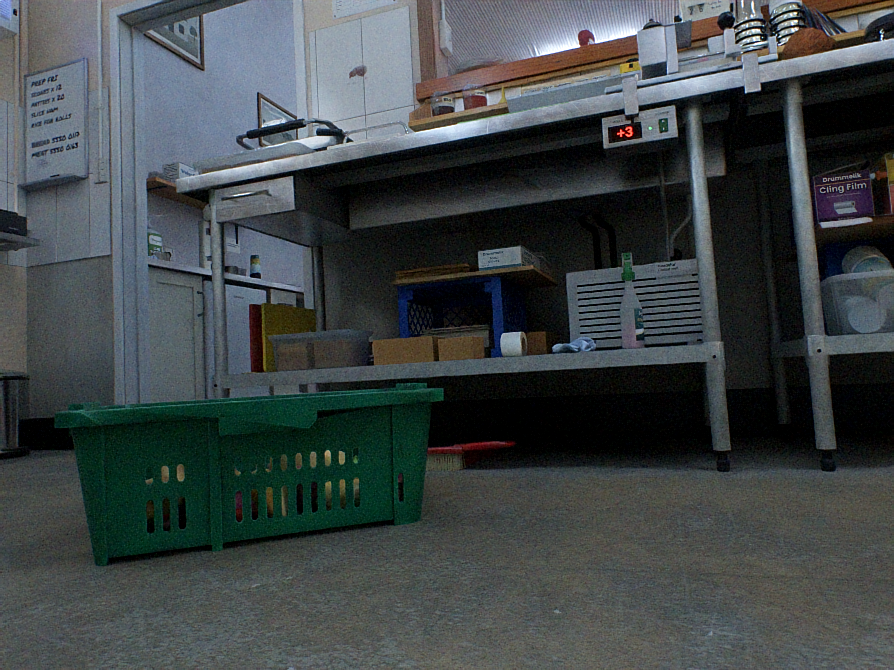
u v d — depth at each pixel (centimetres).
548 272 204.6
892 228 147.1
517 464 171.2
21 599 79.7
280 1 554.4
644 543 89.0
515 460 179.1
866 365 192.7
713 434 143.6
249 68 504.5
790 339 200.1
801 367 198.6
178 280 335.0
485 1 623.8
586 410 219.9
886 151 194.0
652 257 215.6
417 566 84.2
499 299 184.6
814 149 186.4
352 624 65.5
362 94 256.6
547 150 181.4
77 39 313.9
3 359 302.9
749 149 188.7
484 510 116.2
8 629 69.6
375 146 171.4
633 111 148.1
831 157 196.2
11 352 306.8
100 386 296.6
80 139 306.6
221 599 75.5
